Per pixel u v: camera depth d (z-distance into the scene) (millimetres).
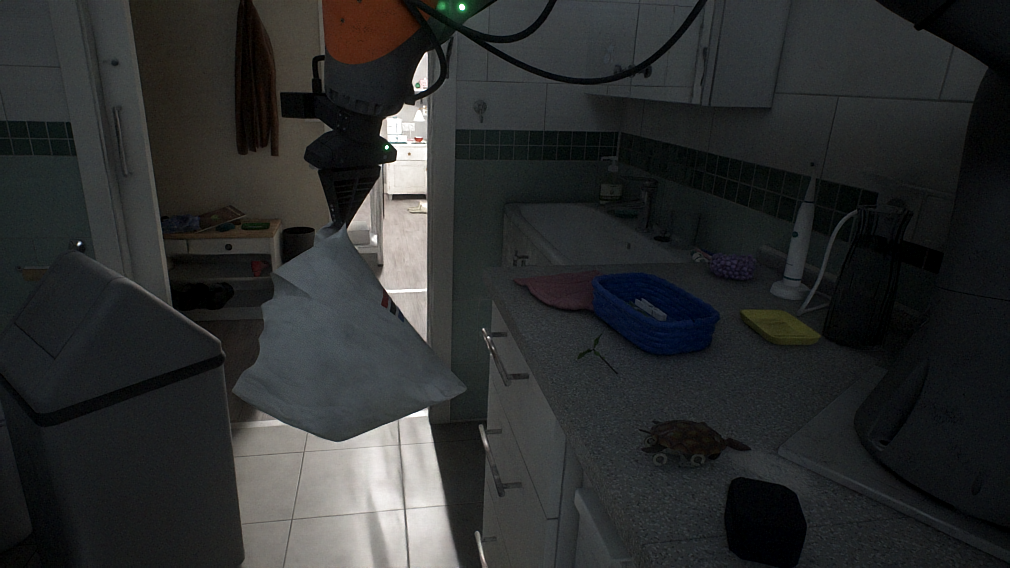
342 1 623
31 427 1196
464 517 1782
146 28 2893
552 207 2004
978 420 523
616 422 665
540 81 1920
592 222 1956
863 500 553
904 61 941
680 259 1427
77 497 1212
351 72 661
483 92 1901
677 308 936
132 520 1313
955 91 861
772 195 1256
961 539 506
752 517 465
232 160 3150
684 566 471
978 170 556
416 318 3219
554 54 1900
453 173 1955
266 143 3052
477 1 686
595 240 1929
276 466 1984
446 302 2097
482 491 1896
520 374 933
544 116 1958
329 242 789
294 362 767
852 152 1046
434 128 1900
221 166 3150
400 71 674
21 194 1774
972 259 544
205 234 2938
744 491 495
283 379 763
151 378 1272
